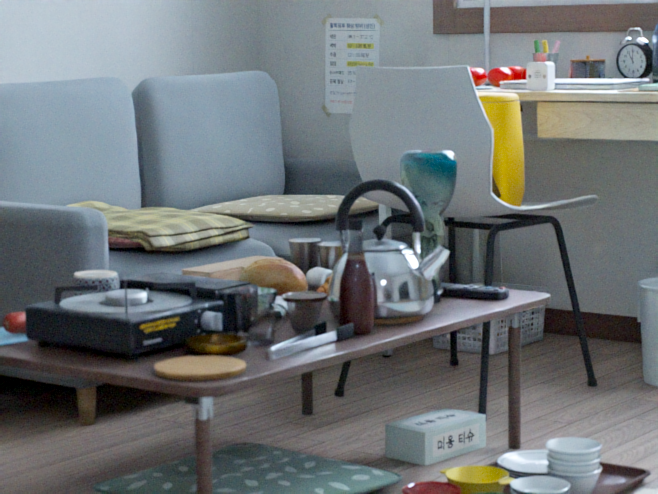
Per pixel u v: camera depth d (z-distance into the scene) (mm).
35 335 2868
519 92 4016
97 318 2767
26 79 4476
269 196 4626
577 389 3967
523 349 4479
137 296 2867
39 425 3686
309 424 3654
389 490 3114
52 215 3603
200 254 3918
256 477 3038
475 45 4757
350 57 5039
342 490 2995
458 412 3448
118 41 4751
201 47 5041
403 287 3035
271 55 5233
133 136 4352
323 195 4611
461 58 4792
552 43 4600
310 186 4889
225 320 2915
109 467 3314
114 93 4299
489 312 3170
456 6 4778
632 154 4486
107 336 2756
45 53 4526
